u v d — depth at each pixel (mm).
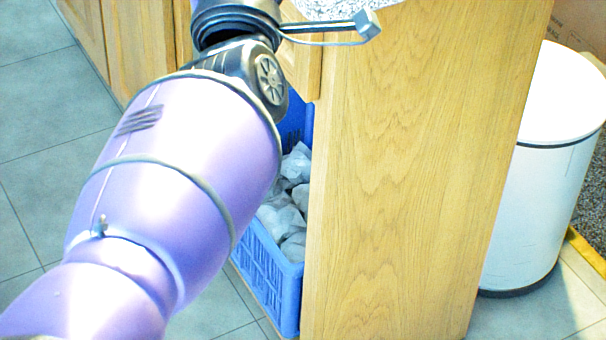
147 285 725
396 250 1603
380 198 1485
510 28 1374
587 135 1722
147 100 866
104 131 2279
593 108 1735
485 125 1498
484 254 1759
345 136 1347
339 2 1148
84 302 670
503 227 1861
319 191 1419
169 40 1749
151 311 711
